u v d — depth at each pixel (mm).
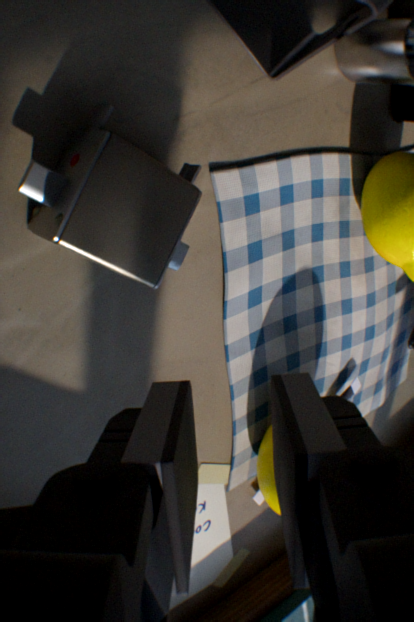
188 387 94
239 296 283
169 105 228
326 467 57
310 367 341
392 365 412
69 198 185
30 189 184
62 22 186
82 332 233
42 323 219
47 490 55
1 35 173
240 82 248
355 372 378
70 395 237
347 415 84
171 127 232
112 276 235
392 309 388
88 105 205
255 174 268
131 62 210
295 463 63
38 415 229
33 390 225
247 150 262
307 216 301
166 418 78
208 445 303
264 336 305
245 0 230
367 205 306
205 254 264
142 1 204
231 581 364
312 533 59
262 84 256
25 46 180
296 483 64
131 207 197
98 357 242
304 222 301
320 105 286
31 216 204
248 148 262
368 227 309
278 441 87
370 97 311
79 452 248
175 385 94
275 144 273
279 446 86
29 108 190
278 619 345
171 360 269
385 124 328
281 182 281
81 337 233
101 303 235
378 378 398
